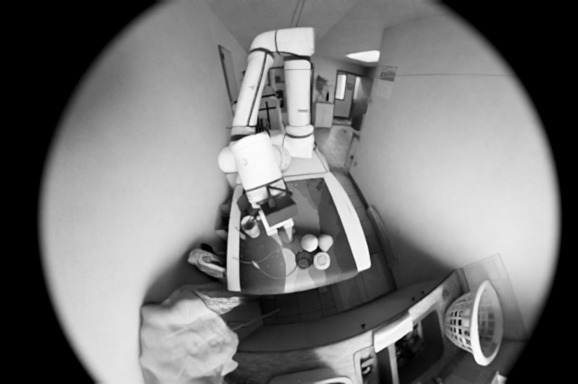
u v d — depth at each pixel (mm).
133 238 178
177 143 368
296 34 166
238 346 488
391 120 952
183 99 315
